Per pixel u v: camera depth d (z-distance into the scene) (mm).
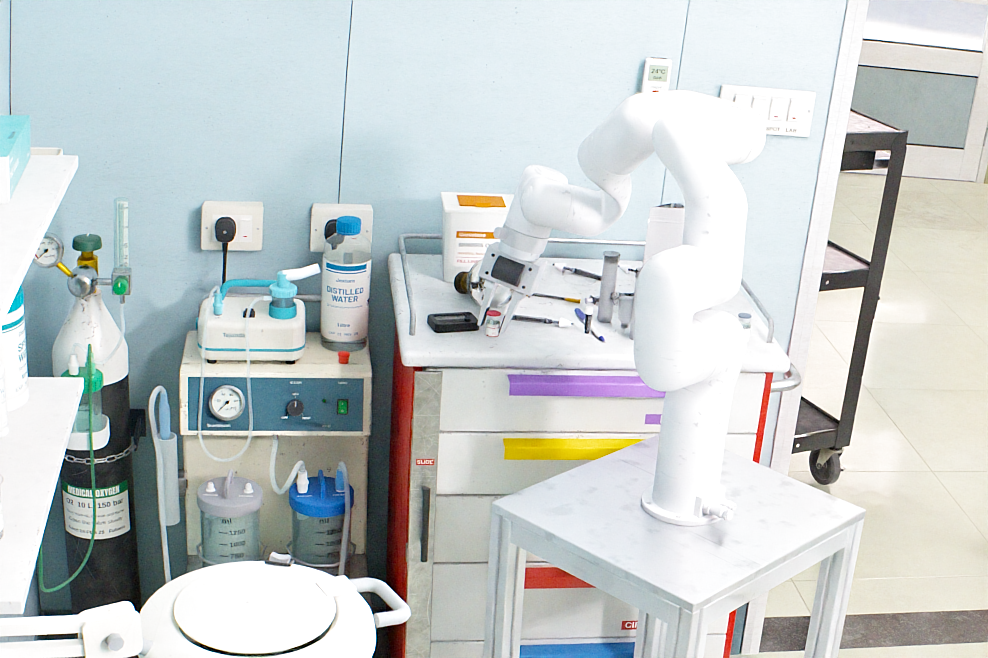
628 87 2811
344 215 2710
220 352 2568
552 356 2466
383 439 2978
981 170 7747
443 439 2480
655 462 2419
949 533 4207
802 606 3731
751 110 2140
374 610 3138
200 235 2669
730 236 2092
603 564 2126
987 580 4000
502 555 2237
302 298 2734
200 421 2563
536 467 2559
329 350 2717
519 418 2507
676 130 2037
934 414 4943
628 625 2764
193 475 2670
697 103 2192
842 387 5023
